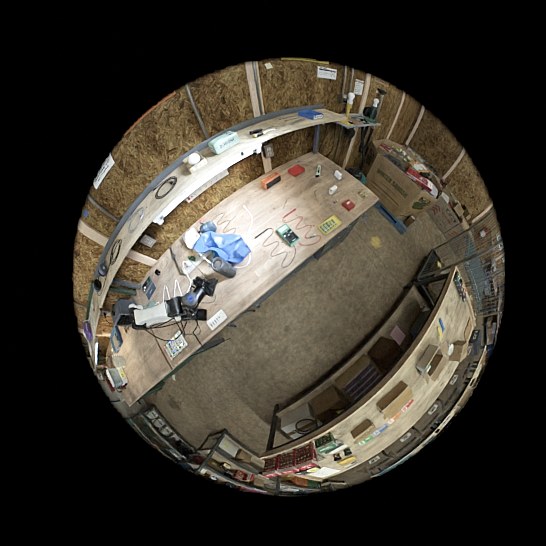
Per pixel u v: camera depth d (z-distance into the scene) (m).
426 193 1.106
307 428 0.967
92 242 0.289
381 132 1.260
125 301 0.692
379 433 0.591
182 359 0.733
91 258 0.321
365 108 0.720
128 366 0.685
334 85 0.424
